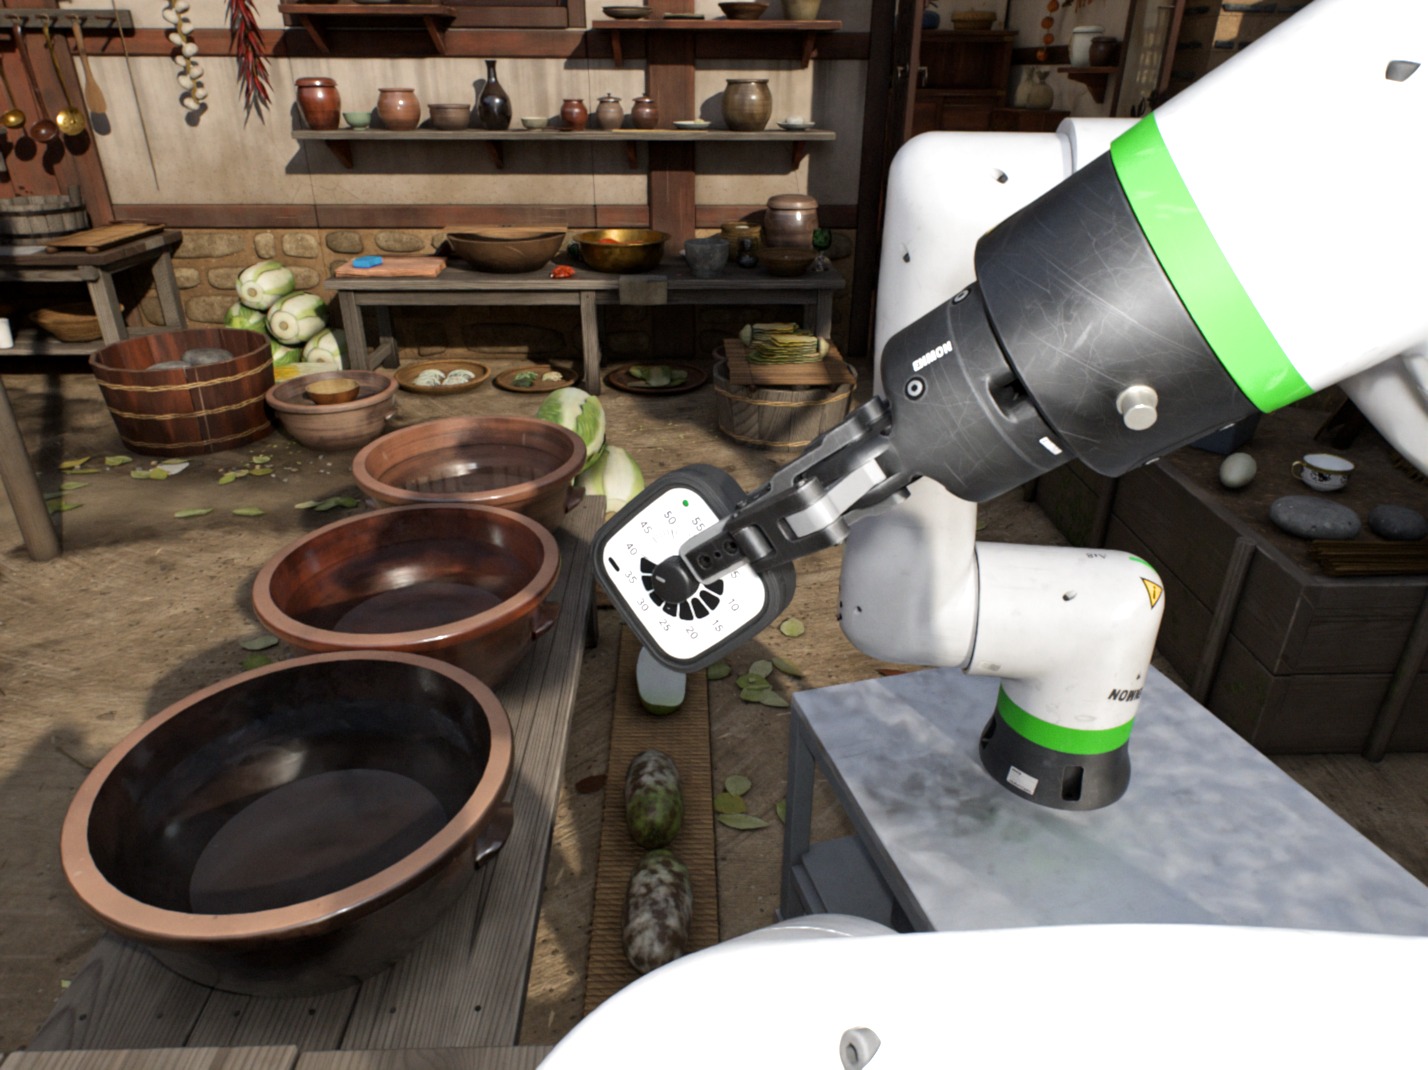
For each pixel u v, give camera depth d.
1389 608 1.586
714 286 3.413
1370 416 0.391
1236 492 1.907
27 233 3.419
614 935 1.352
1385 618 1.595
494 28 3.528
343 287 3.377
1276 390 0.280
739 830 1.553
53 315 3.677
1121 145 0.288
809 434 3.071
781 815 1.578
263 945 0.759
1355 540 1.713
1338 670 1.642
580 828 1.556
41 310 3.638
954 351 0.323
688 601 0.441
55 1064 0.560
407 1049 0.569
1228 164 0.256
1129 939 0.168
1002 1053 0.146
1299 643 1.610
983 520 2.631
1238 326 0.264
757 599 0.423
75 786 1.641
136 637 2.072
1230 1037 0.142
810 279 3.424
